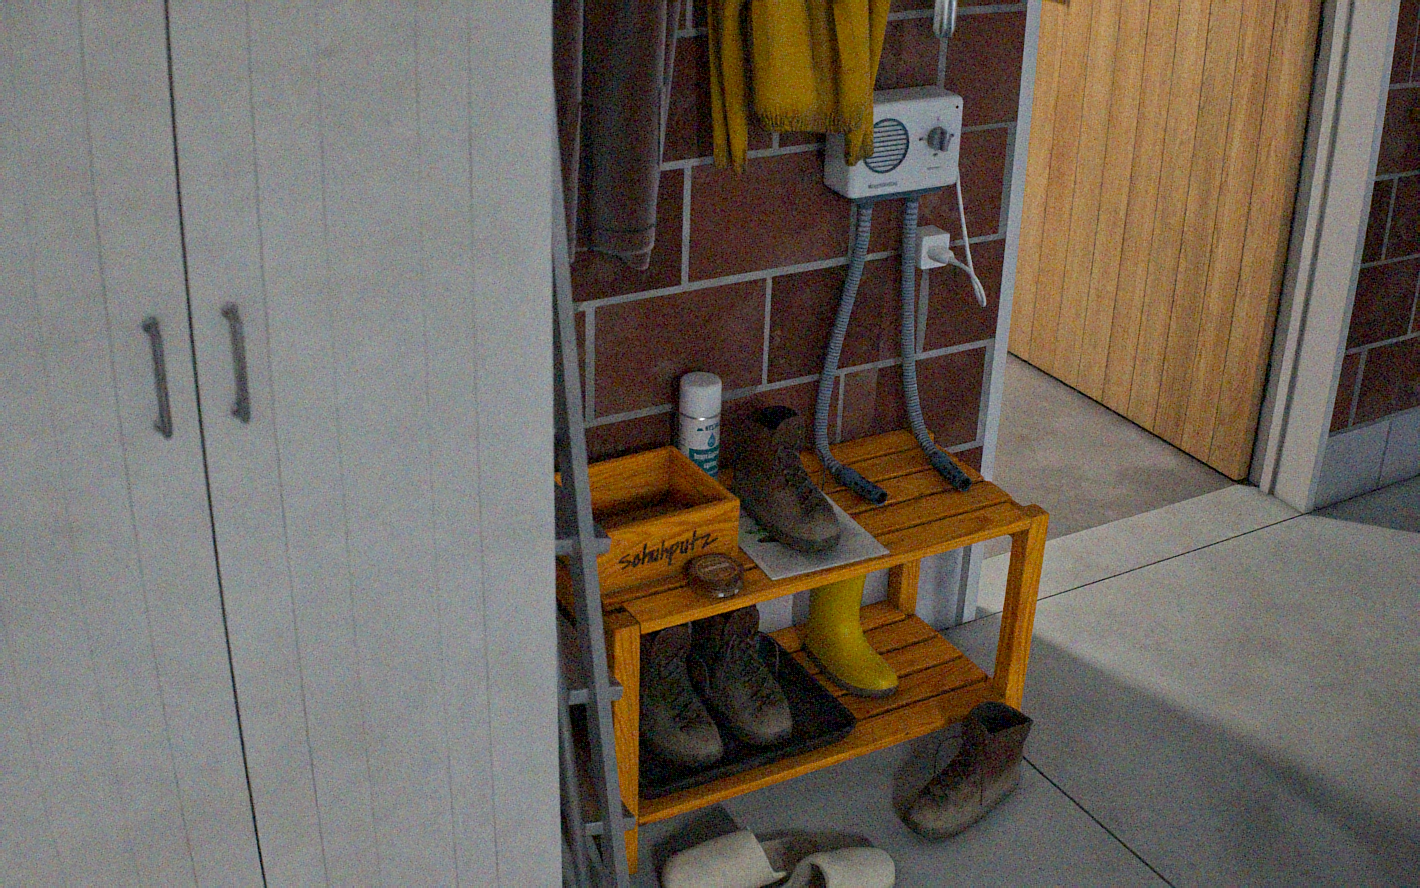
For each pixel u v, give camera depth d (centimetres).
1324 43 331.8
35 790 175.8
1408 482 379.9
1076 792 275.1
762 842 259.0
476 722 202.1
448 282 176.4
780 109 229.0
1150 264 387.0
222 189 160.0
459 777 204.3
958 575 316.1
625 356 259.7
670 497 264.4
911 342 279.7
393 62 163.3
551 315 184.2
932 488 273.5
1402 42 319.3
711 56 236.4
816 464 280.0
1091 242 403.3
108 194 154.3
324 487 179.0
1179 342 384.0
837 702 273.9
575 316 252.5
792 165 260.2
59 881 181.9
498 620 197.5
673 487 262.8
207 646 179.7
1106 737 289.2
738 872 248.8
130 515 169.0
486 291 179.0
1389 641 317.4
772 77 227.4
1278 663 310.5
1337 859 257.8
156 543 171.7
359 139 164.9
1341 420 358.0
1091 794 274.6
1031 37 272.5
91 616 171.2
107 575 170.3
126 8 147.8
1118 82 382.8
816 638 287.1
